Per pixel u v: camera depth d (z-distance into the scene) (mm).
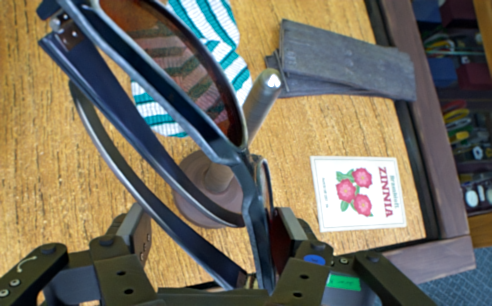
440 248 381
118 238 114
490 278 1523
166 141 323
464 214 391
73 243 304
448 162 388
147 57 78
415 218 382
